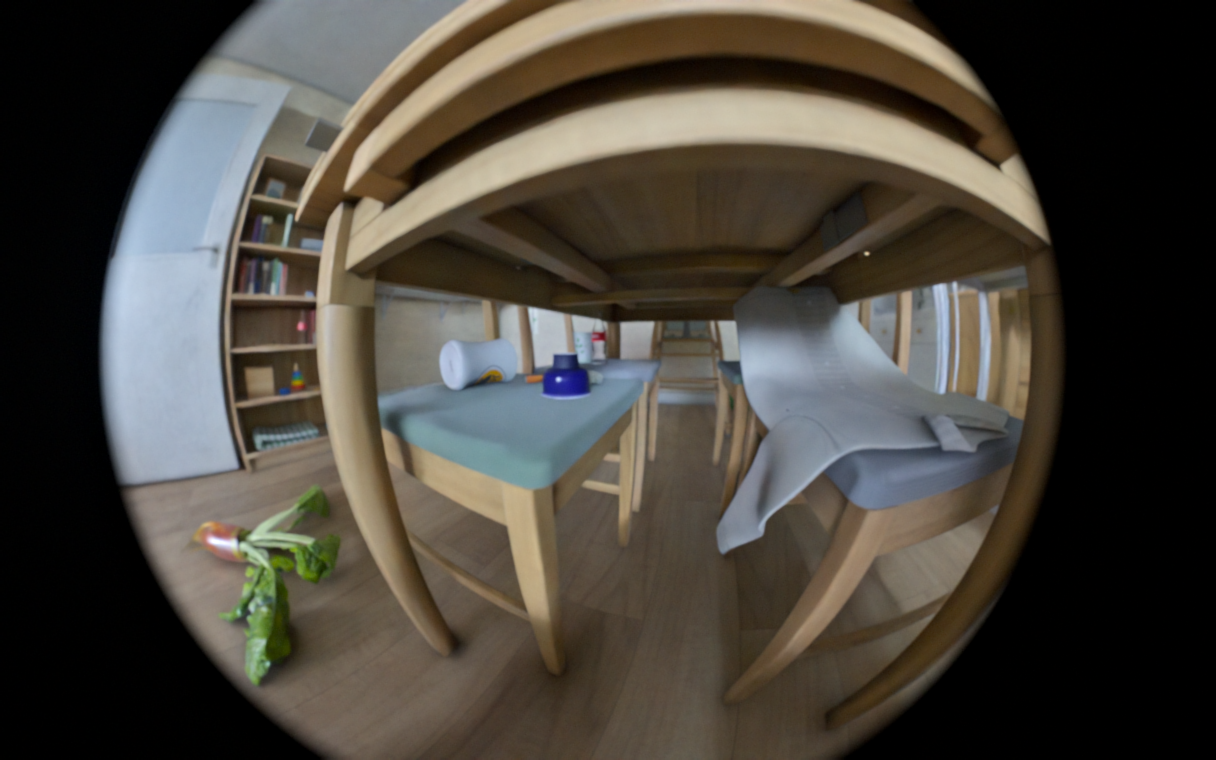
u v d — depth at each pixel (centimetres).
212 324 37.6
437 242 31.9
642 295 55.1
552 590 20.7
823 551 36.7
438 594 36.1
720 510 62.5
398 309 159.1
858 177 5.8
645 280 77.3
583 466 29.6
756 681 10.5
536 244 29.1
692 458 106.1
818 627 9.0
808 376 34.7
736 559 45.1
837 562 10.2
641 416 69.9
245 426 57.8
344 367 19.1
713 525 60.1
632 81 7.6
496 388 43.6
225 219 34.0
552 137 9.2
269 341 74.4
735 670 17.5
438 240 32.6
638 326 215.2
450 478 24.0
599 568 49.1
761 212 23.6
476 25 5.2
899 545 7.4
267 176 50.9
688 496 77.2
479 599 37.3
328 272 17.1
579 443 23.6
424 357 182.6
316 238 93.7
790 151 6.2
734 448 60.4
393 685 11.9
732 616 29.5
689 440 127.2
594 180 10.5
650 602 37.6
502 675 20.4
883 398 21.2
